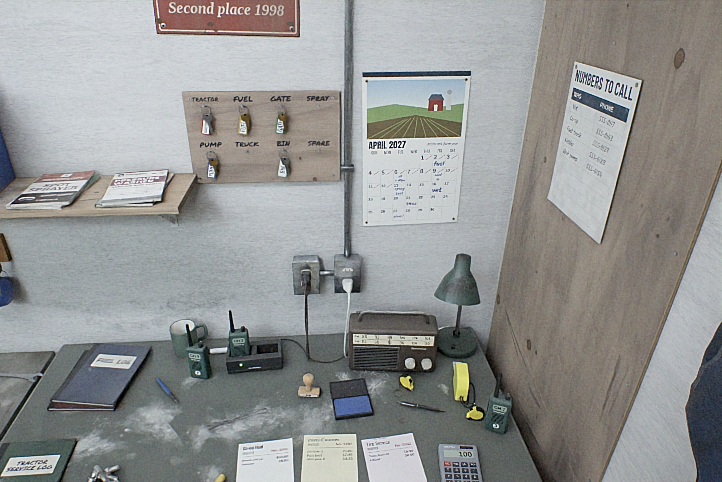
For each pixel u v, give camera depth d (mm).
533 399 1400
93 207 1184
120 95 1283
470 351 1602
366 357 1498
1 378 1509
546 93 1268
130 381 1454
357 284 1580
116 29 1208
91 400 1368
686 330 811
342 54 1292
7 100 1258
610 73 980
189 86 1291
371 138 1404
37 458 1206
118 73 1257
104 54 1232
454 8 1265
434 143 1429
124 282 1549
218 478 1172
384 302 1685
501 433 1328
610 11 976
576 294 1151
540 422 1357
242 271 1573
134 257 1511
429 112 1384
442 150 1442
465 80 1350
